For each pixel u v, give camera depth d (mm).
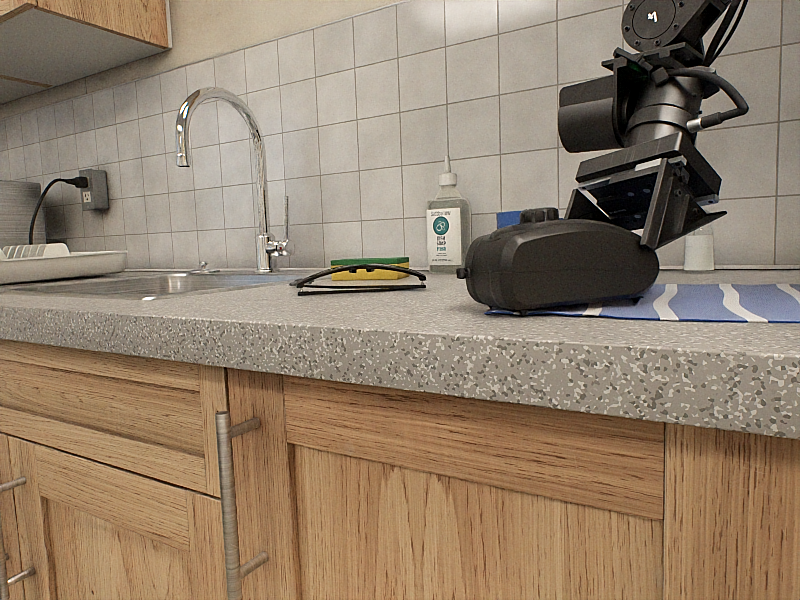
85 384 661
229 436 470
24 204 1550
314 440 470
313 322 421
